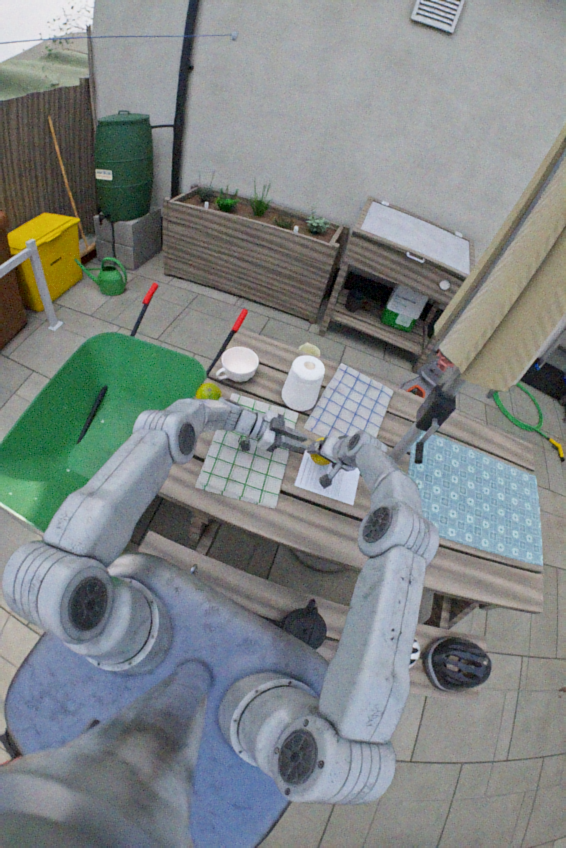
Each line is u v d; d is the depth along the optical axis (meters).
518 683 1.278
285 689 0.398
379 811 0.845
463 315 0.623
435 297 2.032
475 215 2.001
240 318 1.650
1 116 1.257
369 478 0.599
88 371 1.345
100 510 0.379
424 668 0.950
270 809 0.311
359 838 0.750
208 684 0.324
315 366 1.044
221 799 0.308
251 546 1.537
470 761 1.010
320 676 0.469
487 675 0.846
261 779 0.342
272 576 1.471
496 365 0.590
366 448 0.677
